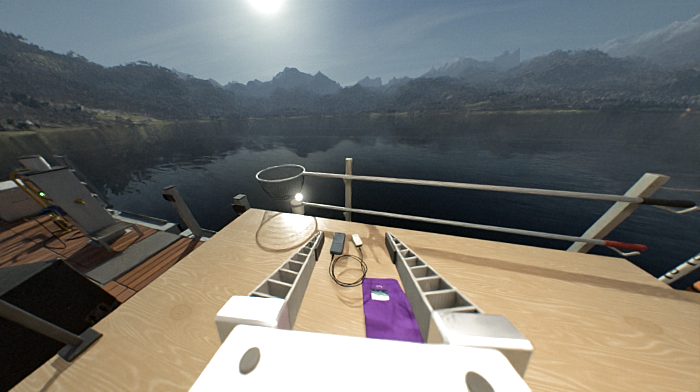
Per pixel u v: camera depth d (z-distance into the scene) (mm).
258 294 75
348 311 455
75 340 380
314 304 475
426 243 683
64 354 369
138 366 359
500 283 512
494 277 532
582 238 723
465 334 52
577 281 506
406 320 424
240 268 597
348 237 733
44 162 1526
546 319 417
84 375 345
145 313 462
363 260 614
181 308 473
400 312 444
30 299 794
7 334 714
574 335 383
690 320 393
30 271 829
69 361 362
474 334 52
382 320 423
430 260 604
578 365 336
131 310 470
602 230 730
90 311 1011
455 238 705
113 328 428
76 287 965
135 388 328
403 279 98
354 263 603
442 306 75
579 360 343
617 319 407
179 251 1765
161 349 387
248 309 64
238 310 64
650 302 438
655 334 373
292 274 91
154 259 1669
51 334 347
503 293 483
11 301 739
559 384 314
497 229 811
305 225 823
